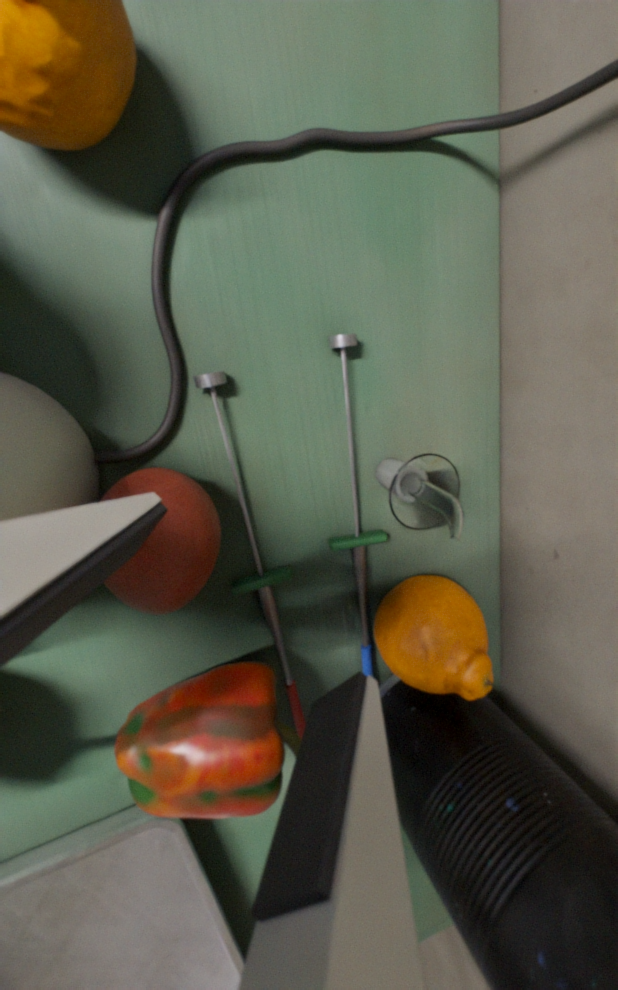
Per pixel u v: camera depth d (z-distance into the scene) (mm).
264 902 53
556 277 218
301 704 290
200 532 185
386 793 61
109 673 243
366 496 264
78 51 131
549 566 267
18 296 186
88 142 159
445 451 273
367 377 244
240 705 209
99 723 249
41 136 150
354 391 244
